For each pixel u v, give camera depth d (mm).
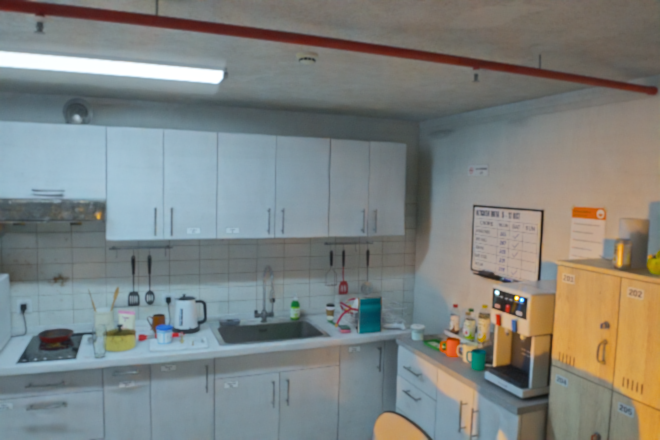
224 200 3159
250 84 2668
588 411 2062
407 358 3144
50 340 2906
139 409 2815
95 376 2718
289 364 3127
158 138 2990
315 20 1602
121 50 2004
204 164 3099
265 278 3517
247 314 3586
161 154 3002
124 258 3276
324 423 3243
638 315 1856
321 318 3687
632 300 1881
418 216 4036
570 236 2628
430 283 3875
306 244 3730
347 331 3325
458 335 3315
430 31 1684
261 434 3091
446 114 3582
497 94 2768
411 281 4081
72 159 2827
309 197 3363
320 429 3236
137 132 2944
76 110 2941
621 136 2340
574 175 2602
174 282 3403
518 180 2988
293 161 3305
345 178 3448
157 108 3288
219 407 2983
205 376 2940
